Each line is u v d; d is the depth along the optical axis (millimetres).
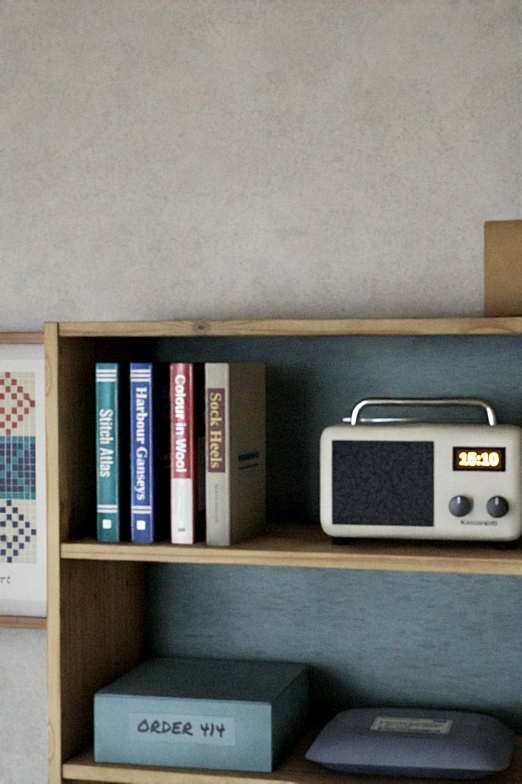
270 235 2227
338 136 2193
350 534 1928
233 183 2240
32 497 2337
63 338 1976
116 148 2291
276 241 2225
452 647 2140
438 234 2157
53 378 1960
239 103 2234
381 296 2183
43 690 2356
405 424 1943
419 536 1908
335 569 2184
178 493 1954
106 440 1980
